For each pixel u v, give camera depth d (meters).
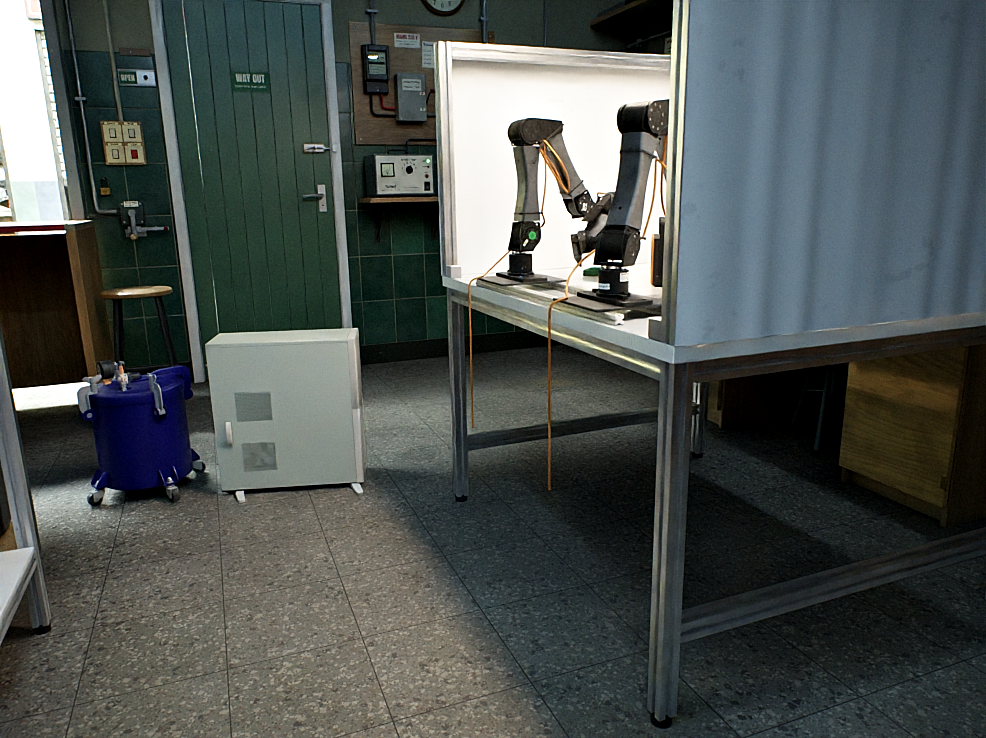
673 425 1.236
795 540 2.119
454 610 1.796
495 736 1.376
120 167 3.733
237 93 3.857
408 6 4.079
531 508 2.369
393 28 4.058
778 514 2.290
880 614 1.744
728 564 1.991
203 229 3.940
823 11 1.148
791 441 2.948
